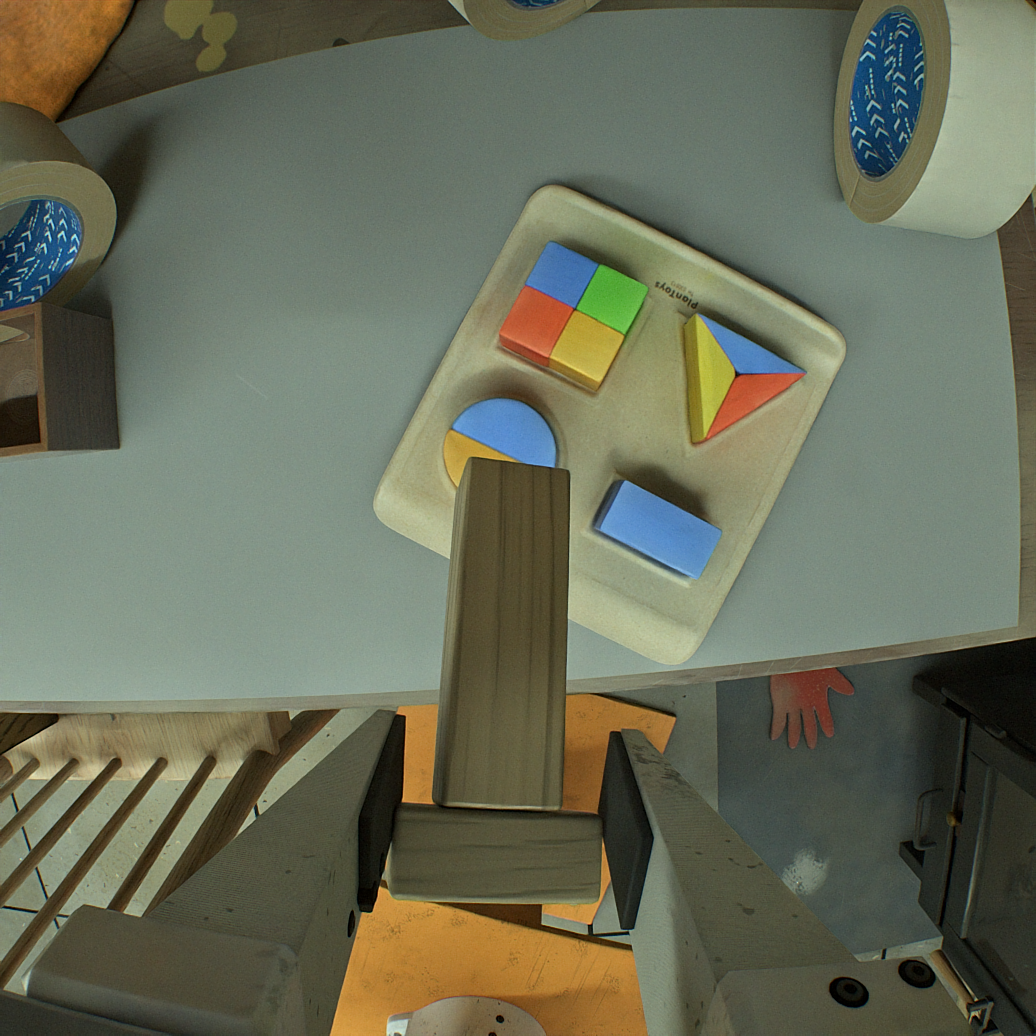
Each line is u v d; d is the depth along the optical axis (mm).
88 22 305
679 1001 66
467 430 297
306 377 340
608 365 294
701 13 302
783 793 1107
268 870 69
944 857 898
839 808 1105
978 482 324
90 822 1222
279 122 324
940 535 329
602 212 302
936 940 1142
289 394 342
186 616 361
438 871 104
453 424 297
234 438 346
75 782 1211
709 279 306
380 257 330
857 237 313
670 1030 67
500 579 124
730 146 312
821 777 1099
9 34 302
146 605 362
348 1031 606
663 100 311
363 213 328
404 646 354
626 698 1114
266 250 333
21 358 335
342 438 343
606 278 291
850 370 322
